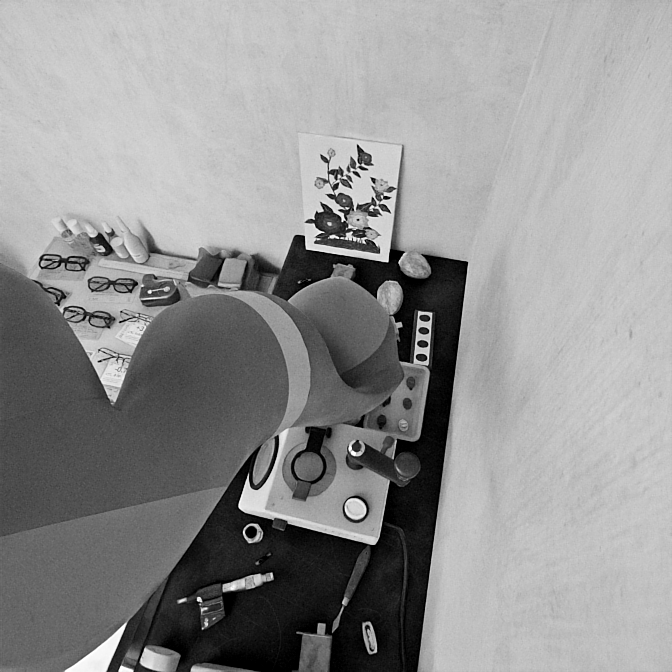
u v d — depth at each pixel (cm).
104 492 20.8
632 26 31.5
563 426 30.3
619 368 24.1
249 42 73.2
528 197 54.3
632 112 28.7
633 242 25.3
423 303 100.2
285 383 34.7
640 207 25.2
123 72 83.4
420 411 85.6
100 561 20.1
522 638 30.2
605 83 34.8
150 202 114.1
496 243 71.1
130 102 88.9
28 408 19.1
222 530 78.7
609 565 21.5
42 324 21.8
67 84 88.7
